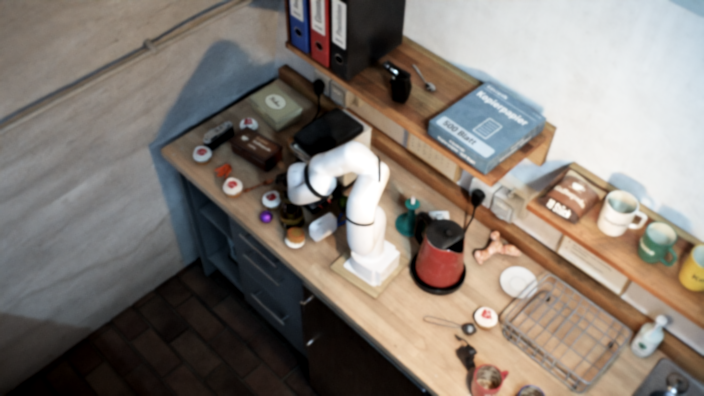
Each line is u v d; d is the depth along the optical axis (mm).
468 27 2021
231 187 2454
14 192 2309
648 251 1756
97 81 2102
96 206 2700
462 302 2236
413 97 2052
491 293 2260
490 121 1923
